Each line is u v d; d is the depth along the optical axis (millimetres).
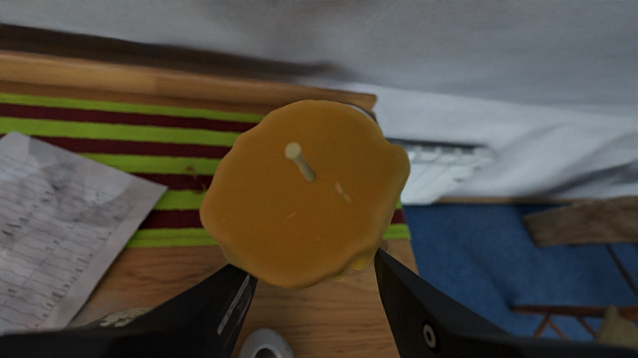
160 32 341
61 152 315
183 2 233
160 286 269
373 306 307
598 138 1015
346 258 72
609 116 886
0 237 257
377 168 82
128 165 327
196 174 341
